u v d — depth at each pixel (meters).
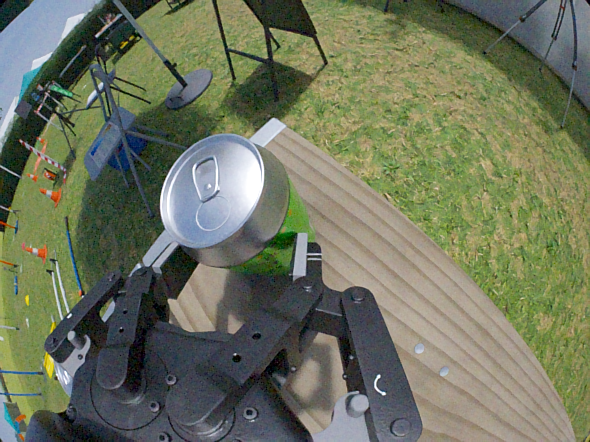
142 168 1.346
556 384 0.374
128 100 1.777
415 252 0.173
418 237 0.175
